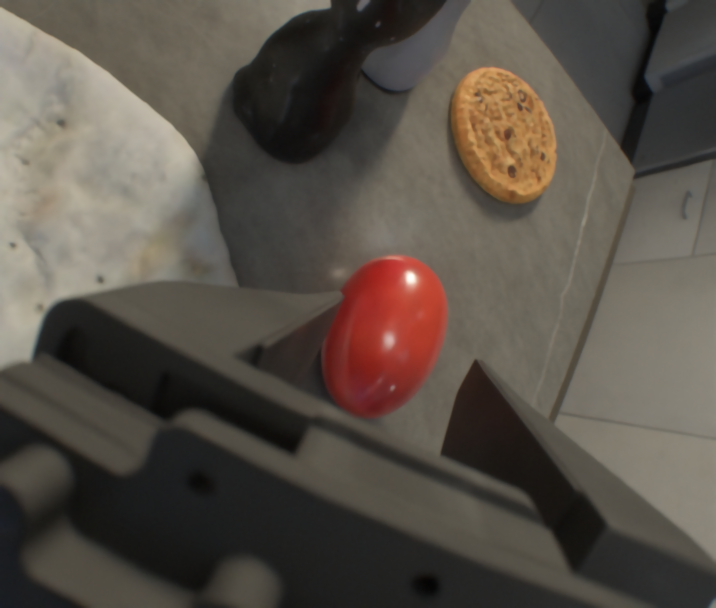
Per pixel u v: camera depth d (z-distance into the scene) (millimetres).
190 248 174
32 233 147
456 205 254
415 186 240
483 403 107
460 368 251
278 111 173
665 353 1246
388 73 217
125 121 162
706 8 1879
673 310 1304
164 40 179
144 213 167
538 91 297
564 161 306
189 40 184
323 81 155
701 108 1668
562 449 75
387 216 231
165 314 53
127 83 171
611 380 1343
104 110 158
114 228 162
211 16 189
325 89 159
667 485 1031
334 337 181
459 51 262
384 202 230
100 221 159
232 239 192
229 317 63
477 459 95
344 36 135
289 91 162
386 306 175
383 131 232
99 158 158
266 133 186
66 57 155
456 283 251
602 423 1281
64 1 159
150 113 169
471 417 110
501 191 261
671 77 1883
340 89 161
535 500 68
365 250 224
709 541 894
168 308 55
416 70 213
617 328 1437
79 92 156
